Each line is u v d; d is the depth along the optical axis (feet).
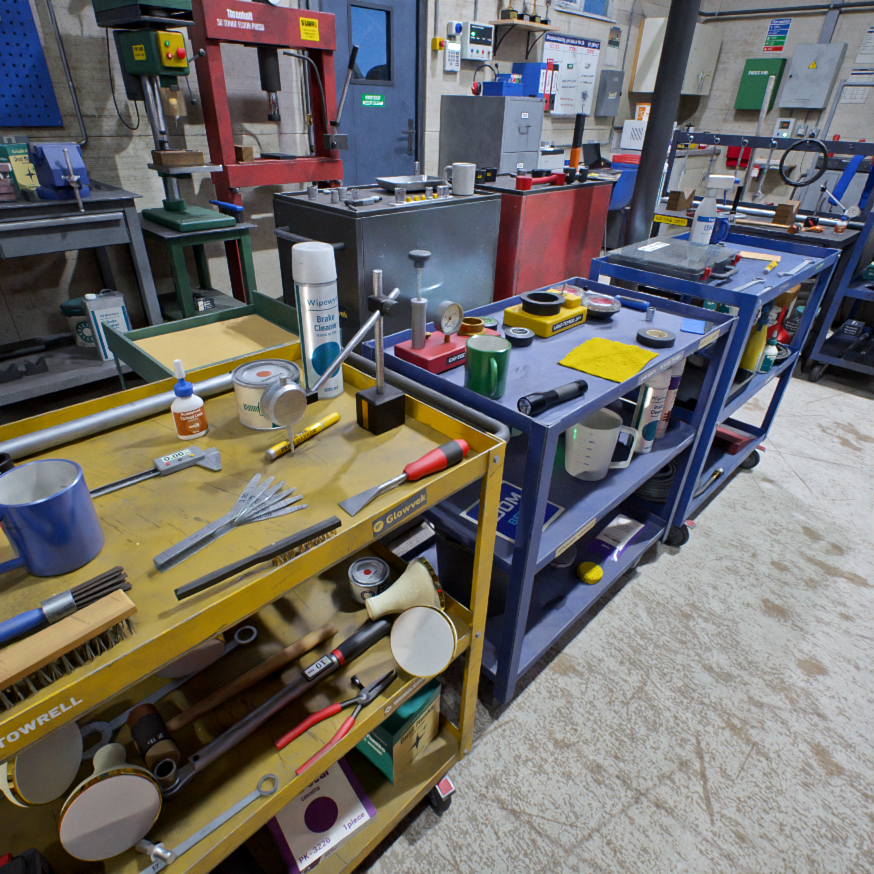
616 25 17.018
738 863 3.617
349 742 2.547
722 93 20.553
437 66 13.020
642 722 4.428
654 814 3.854
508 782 4.007
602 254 18.407
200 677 2.865
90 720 2.653
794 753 4.249
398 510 2.109
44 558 1.814
